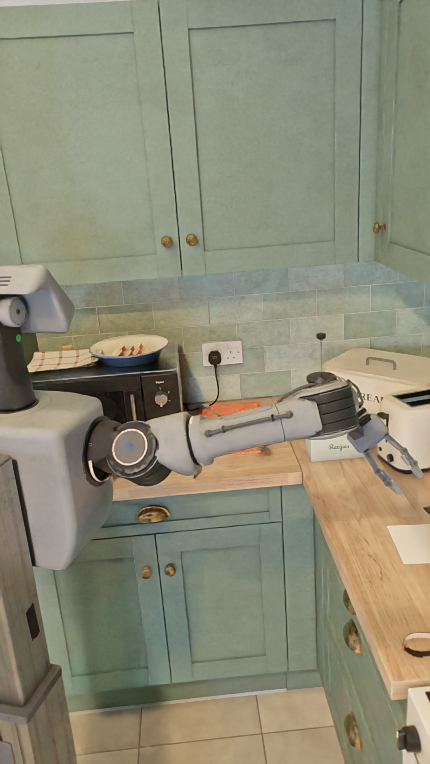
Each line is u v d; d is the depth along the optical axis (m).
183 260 1.818
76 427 1.006
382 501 1.575
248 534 1.856
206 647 1.995
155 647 1.972
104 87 1.661
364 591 1.256
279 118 1.715
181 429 1.012
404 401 1.702
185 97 1.675
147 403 1.859
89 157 1.716
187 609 1.942
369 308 2.244
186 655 1.990
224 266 1.832
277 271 2.176
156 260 1.813
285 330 2.250
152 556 1.859
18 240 1.777
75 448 1.005
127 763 1.937
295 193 1.784
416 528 1.452
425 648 1.105
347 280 2.204
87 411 1.046
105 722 2.083
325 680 1.913
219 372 2.287
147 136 1.700
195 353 2.256
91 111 1.678
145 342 2.082
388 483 1.260
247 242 1.821
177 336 2.230
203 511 1.829
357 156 1.755
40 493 1.003
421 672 1.056
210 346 2.214
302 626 1.983
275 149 1.741
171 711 2.104
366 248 1.843
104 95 1.668
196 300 2.191
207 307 2.204
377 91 1.703
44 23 1.598
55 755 1.120
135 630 1.954
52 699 1.092
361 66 1.684
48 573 1.854
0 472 0.946
